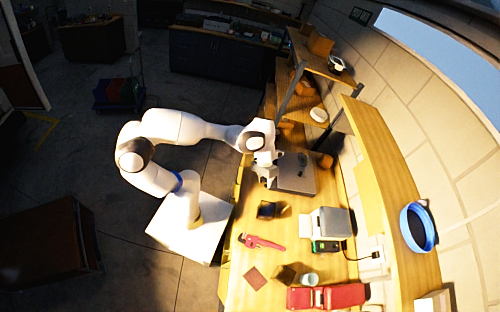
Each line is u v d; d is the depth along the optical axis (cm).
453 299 28.0
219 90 298.1
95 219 132.2
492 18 19.6
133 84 185.4
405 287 33.1
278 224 91.7
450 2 35.2
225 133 72.1
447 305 24.6
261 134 66.4
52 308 65.1
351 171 108.7
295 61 114.1
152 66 300.2
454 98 45.4
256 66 285.6
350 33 129.4
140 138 43.7
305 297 67.4
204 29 244.4
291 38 143.0
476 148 35.9
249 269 74.4
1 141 86.4
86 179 150.0
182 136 51.1
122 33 269.8
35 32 185.1
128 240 133.6
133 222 144.7
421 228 46.6
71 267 73.2
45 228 77.6
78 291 88.1
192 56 272.6
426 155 58.0
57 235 80.0
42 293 67.5
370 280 46.3
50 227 80.2
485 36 25.2
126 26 264.7
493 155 29.0
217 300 126.1
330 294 59.7
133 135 44.5
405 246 41.3
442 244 41.6
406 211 45.3
